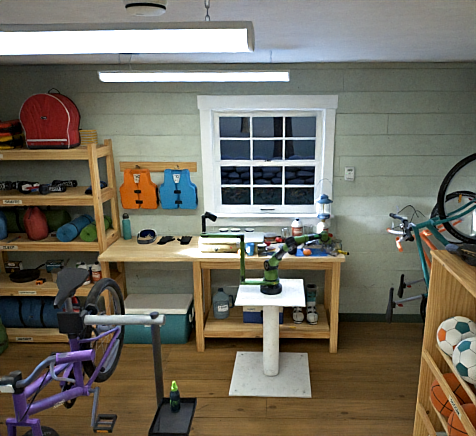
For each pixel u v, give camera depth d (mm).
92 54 3165
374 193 4281
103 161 4247
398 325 4590
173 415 1897
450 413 2407
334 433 3109
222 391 3555
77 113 3863
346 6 1596
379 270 4506
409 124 4093
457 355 2180
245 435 3092
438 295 2473
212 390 3568
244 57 3444
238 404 3404
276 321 3594
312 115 4169
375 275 4522
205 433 3112
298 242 3268
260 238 3968
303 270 4523
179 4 1551
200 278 3907
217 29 1162
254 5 1576
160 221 4405
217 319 4260
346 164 4207
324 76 3989
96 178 3819
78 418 3263
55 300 1775
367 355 4050
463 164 3187
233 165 4277
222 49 1227
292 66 3970
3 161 4266
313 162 4252
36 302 4293
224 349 4147
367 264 4490
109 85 4049
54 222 4178
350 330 4487
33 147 3749
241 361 3932
